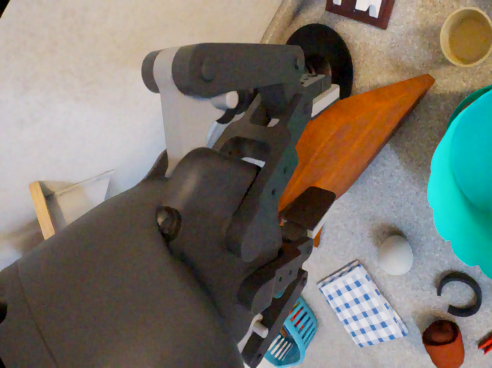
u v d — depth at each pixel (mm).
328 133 129
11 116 274
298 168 144
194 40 389
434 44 316
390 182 426
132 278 53
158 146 583
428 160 369
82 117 364
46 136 341
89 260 53
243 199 90
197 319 55
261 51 80
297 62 95
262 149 105
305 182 164
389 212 443
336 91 135
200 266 80
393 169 416
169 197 69
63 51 263
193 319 54
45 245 58
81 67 297
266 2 411
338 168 220
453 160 341
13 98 259
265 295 101
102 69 322
